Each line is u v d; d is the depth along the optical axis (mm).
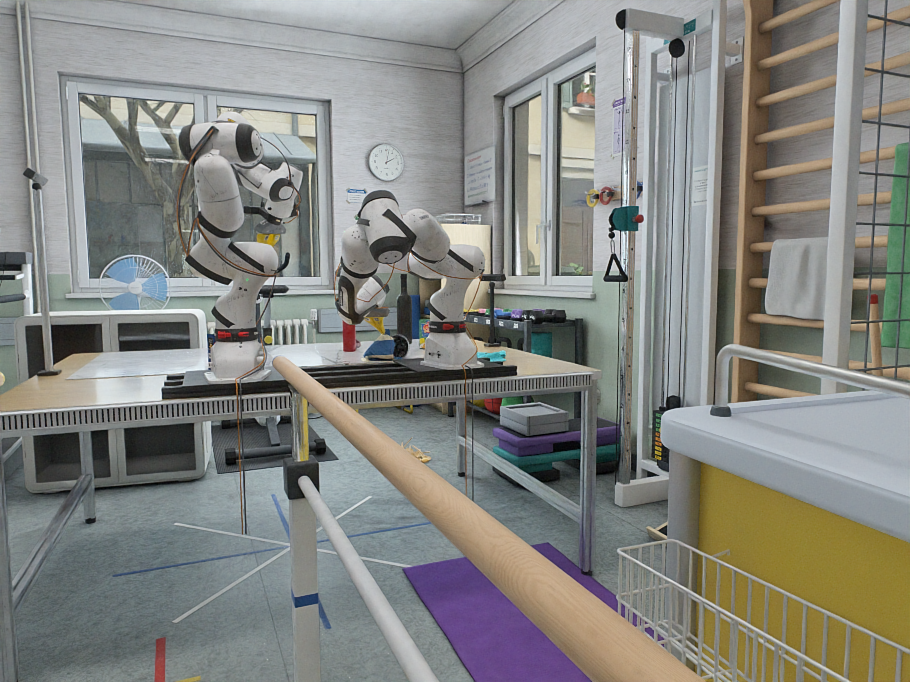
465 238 4834
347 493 3129
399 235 1766
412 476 693
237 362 1763
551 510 2889
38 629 1937
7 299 3292
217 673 1717
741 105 2709
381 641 1863
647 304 3145
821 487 482
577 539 2571
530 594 449
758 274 2613
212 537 2611
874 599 482
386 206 1785
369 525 2727
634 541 2549
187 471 3307
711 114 2701
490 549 514
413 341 3133
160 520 2796
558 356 4122
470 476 3382
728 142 2781
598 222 3667
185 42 4448
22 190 4152
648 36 2812
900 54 2024
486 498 3048
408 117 5122
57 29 4150
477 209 5140
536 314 3729
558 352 4119
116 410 1631
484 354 2547
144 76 4368
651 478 3018
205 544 2543
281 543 2546
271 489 3194
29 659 1785
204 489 3200
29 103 4126
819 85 2276
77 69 4213
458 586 2176
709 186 2728
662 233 3085
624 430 2895
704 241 2841
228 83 4579
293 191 2220
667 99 3014
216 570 2318
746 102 2521
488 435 4242
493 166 4821
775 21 2428
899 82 2117
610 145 3535
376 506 2951
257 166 2138
